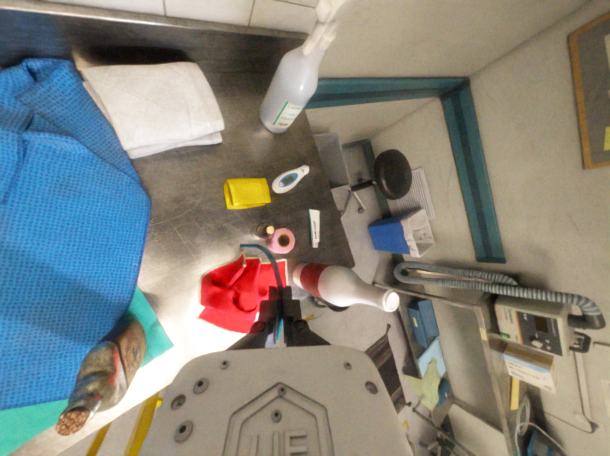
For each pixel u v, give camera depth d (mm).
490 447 2023
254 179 458
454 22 622
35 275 310
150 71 334
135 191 373
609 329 1084
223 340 442
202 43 374
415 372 2231
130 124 321
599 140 892
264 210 496
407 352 2174
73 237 331
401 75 843
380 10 476
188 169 419
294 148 542
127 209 367
